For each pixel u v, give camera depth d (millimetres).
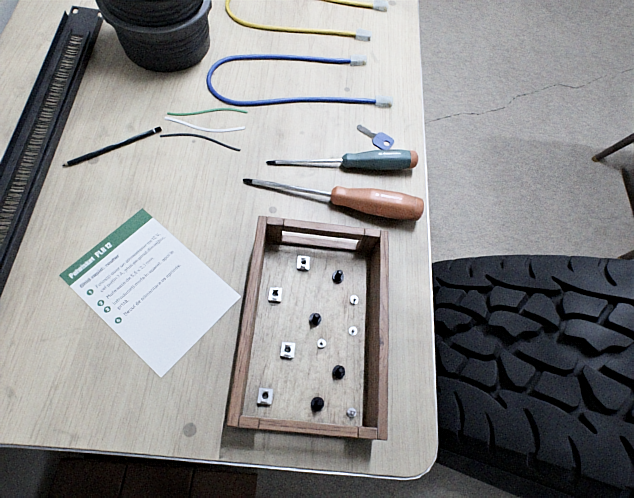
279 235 393
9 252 376
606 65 1695
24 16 509
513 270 461
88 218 408
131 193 423
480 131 1487
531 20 1773
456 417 419
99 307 372
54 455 743
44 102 458
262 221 373
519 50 1688
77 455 832
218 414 345
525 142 1486
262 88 499
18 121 435
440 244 1279
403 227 437
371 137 482
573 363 373
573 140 1511
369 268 408
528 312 421
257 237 366
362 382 362
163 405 344
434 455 348
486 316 448
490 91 1576
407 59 543
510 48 1688
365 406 354
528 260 469
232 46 523
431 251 1266
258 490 961
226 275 397
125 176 431
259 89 498
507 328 422
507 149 1464
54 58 485
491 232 1314
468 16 1747
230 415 304
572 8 1829
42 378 344
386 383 324
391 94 515
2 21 509
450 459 912
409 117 502
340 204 427
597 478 339
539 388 378
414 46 555
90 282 381
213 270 398
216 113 476
